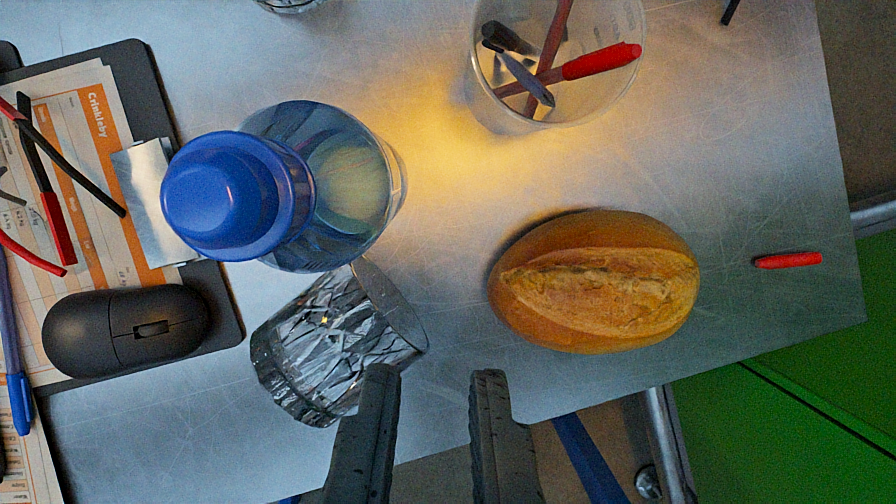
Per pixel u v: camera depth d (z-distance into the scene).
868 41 1.294
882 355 0.619
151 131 0.350
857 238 1.050
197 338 0.352
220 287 0.368
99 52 0.340
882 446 0.500
